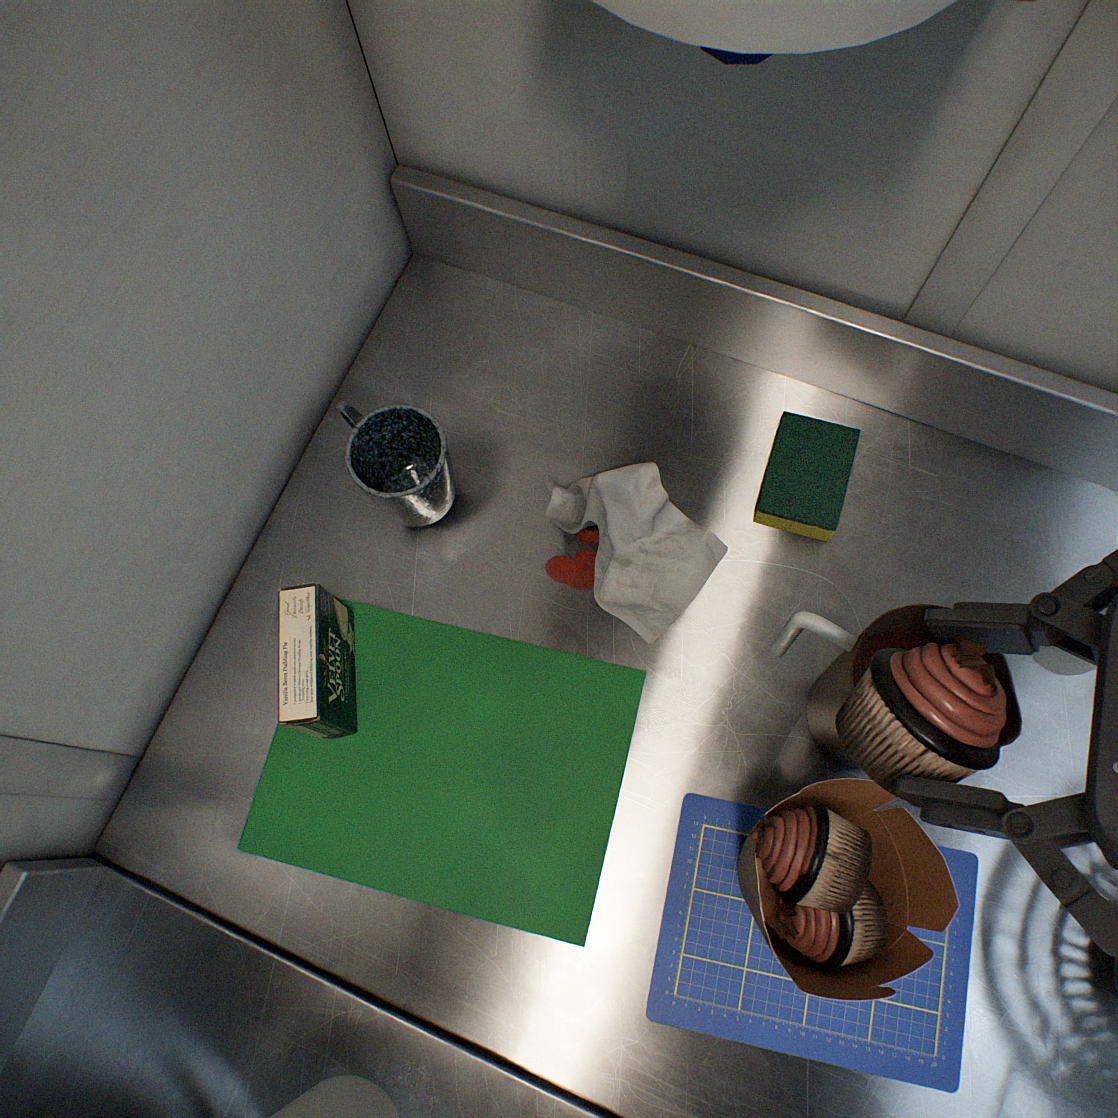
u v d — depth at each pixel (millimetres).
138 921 655
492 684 691
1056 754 653
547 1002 623
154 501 598
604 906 640
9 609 504
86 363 491
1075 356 622
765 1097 597
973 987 609
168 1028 631
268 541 741
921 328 660
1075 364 629
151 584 631
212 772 685
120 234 478
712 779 662
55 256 442
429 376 779
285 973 638
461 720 684
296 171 610
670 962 624
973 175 516
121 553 585
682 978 620
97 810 670
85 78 418
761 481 731
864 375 710
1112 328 582
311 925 647
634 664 692
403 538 734
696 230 666
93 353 493
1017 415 674
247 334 629
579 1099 612
